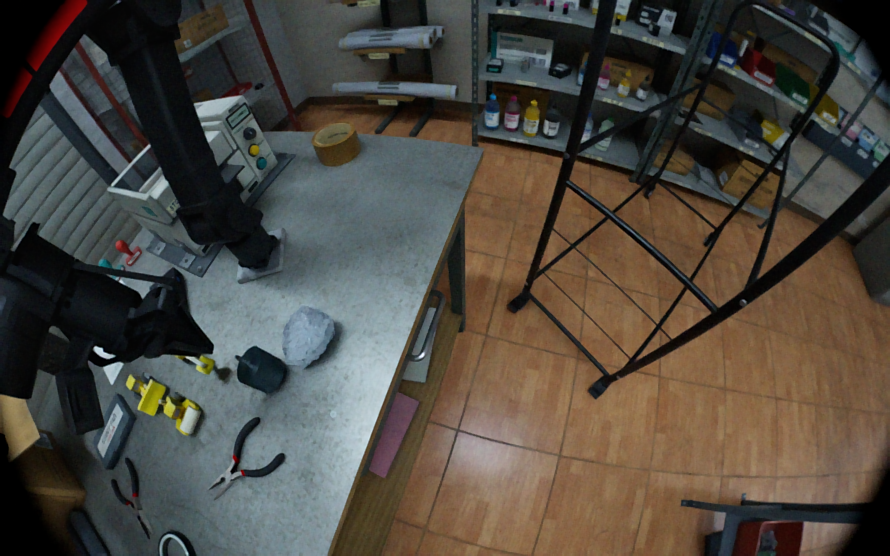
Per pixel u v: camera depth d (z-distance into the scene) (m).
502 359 1.177
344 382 0.328
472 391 1.117
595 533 0.798
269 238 0.407
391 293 0.387
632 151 1.662
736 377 1.027
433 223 0.444
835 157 1.019
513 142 1.907
